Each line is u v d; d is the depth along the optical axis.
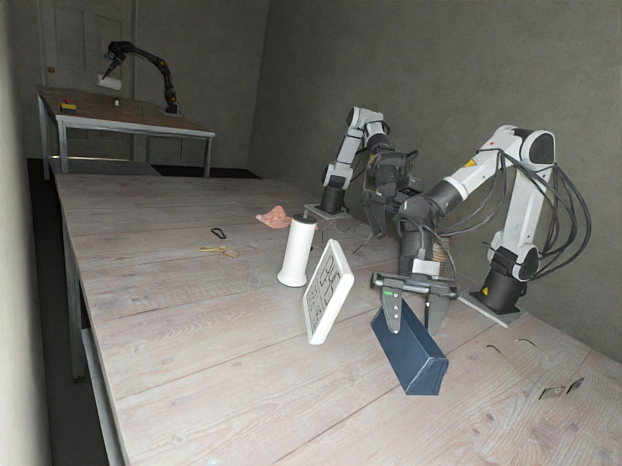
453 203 0.621
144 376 0.434
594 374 0.654
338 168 1.161
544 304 2.308
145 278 0.632
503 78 2.397
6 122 0.472
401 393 0.501
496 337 0.703
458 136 2.680
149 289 0.604
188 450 0.360
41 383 0.834
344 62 3.563
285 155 4.517
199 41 4.202
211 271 0.704
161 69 2.720
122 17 3.709
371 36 3.264
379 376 0.524
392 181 0.724
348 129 1.052
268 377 0.476
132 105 2.926
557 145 2.182
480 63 2.509
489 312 0.781
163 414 0.392
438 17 2.731
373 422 0.443
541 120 2.239
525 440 0.469
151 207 0.952
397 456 0.406
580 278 2.143
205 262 0.733
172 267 0.687
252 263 0.774
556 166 0.662
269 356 0.514
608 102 1.975
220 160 5.036
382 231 0.653
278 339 0.554
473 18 2.523
